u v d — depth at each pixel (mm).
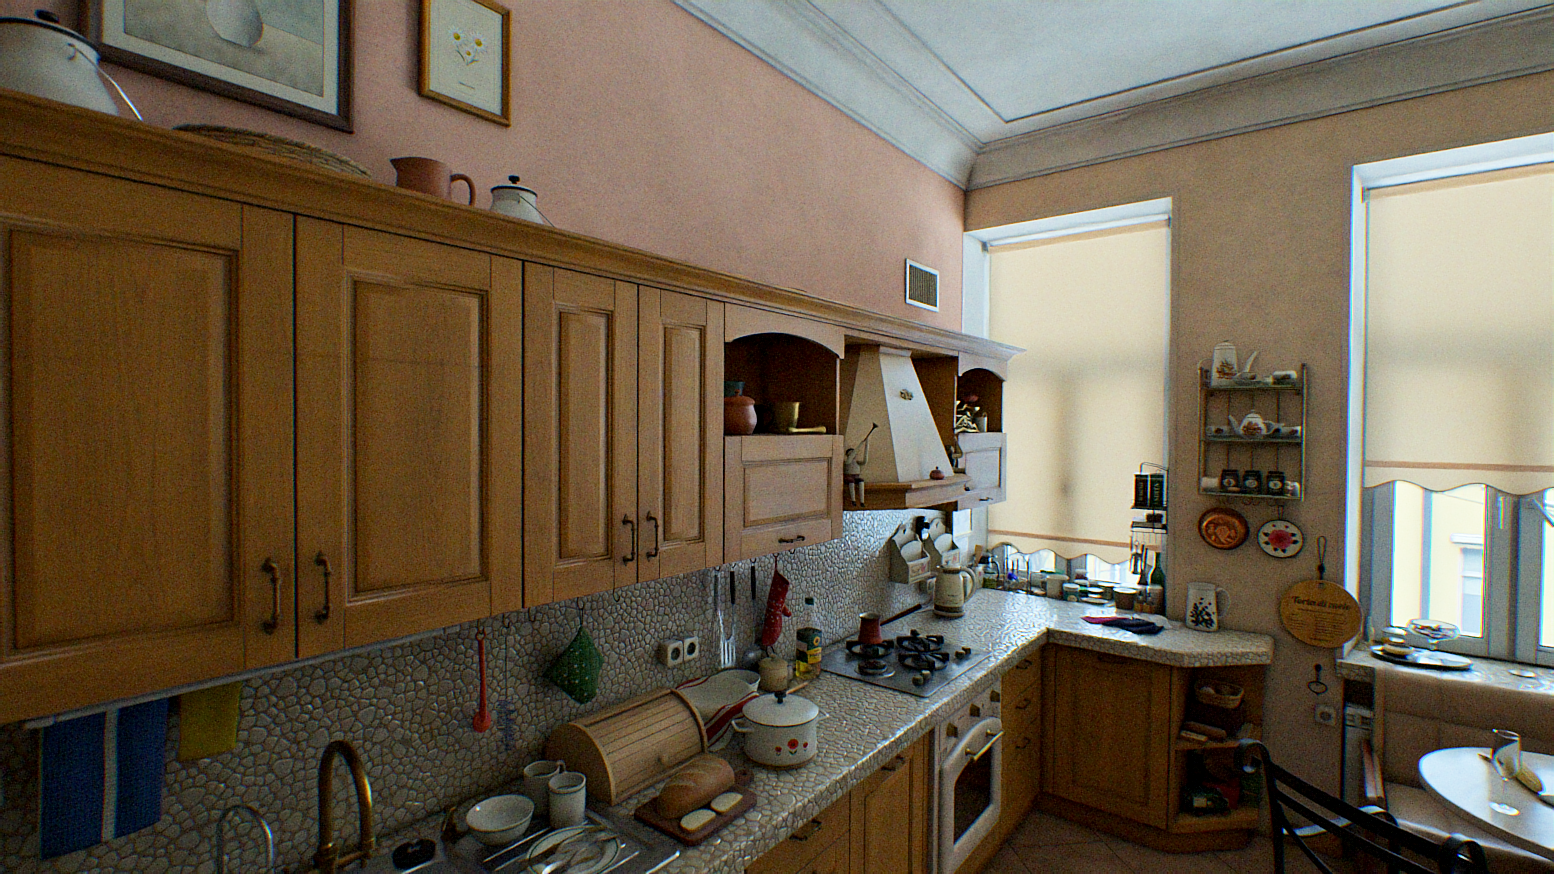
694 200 2267
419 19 1573
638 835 1537
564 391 1491
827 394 2361
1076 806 3184
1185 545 3262
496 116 1709
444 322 1284
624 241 2046
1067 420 3886
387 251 1202
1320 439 2944
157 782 1177
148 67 1197
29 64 945
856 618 3064
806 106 2738
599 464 1562
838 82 2828
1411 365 2989
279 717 1373
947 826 2340
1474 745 2541
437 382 1276
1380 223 3048
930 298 3582
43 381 879
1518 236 2780
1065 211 3583
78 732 1096
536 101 1812
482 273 1339
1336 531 2913
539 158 1822
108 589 930
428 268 1258
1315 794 1743
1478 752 2278
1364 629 3163
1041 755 3232
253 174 1021
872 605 3172
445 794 1639
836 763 1883
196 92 1265
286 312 1086
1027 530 4030
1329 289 2920
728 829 1570
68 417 897
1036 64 2860
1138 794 2979
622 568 1616
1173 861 2890
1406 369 2999
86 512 912
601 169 1977
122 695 941
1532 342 2759
